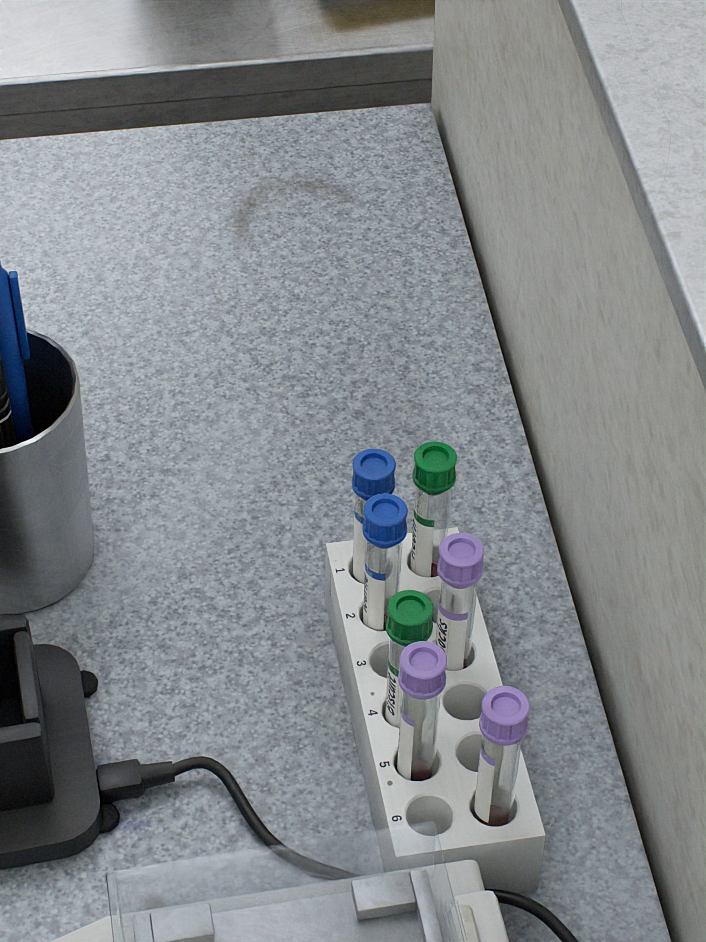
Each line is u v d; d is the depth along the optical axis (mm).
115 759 731
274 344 880
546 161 765
